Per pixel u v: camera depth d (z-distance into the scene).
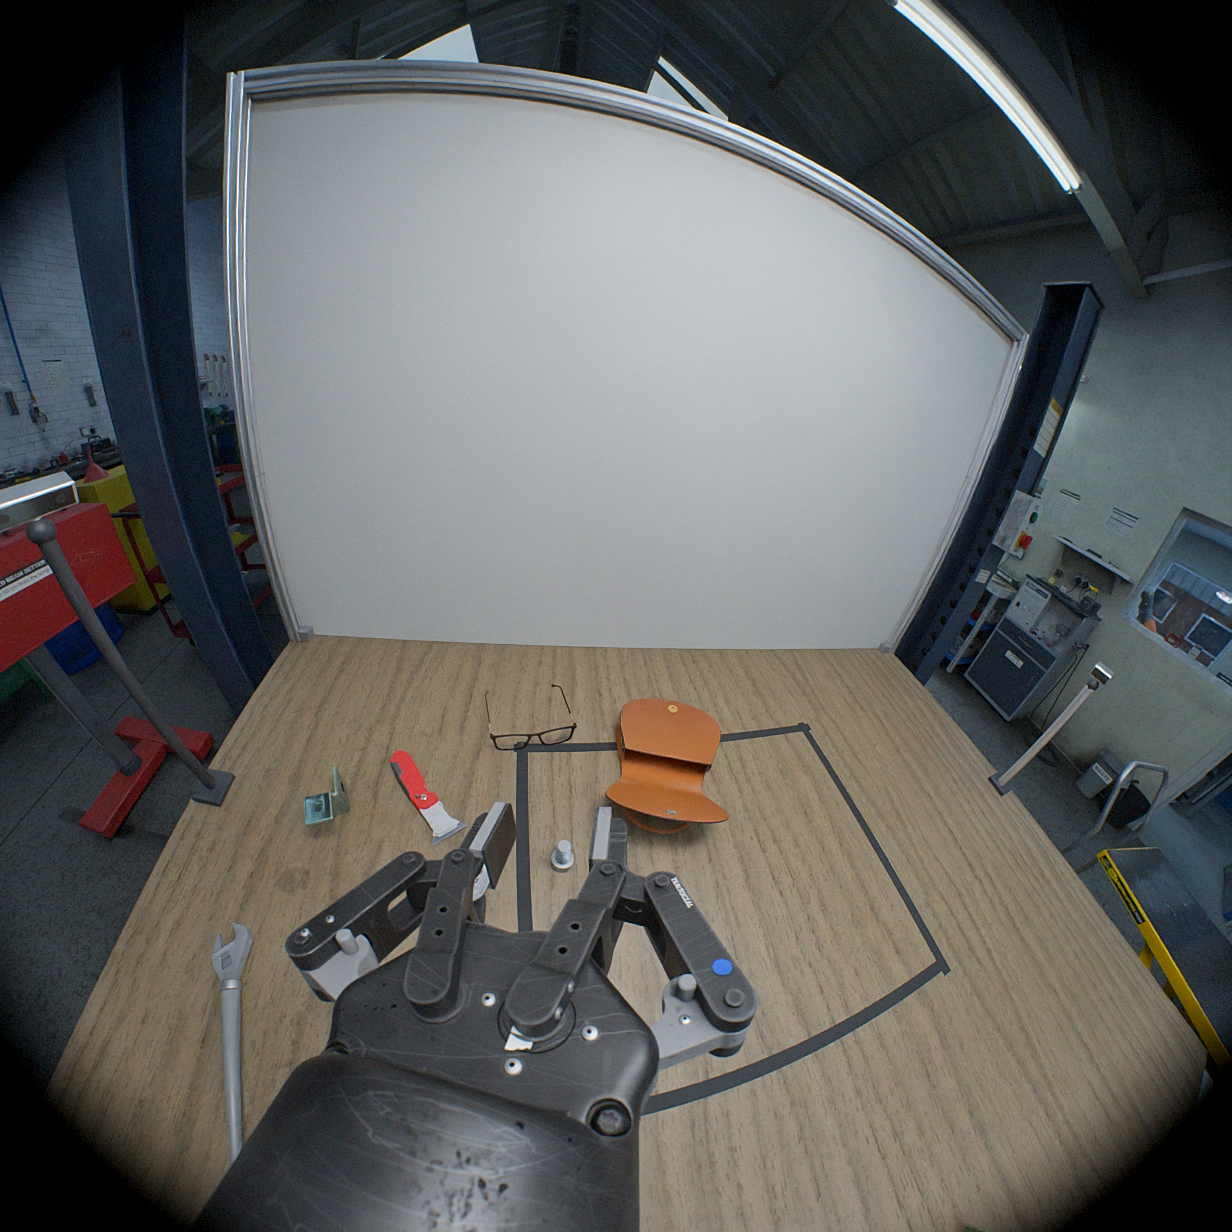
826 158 2.122
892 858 0.498
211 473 0.710
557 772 0.592
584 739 0.660
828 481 0.741
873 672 0.984
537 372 0.543
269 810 0.391
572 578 0.775
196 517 0.758
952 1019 0.259
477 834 0.132
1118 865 0.482
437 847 0.439
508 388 0.549
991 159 1.176
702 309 0.517
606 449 0.640
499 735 0.581
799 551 0.833
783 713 0.792
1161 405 0.996
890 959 0.350
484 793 0.531
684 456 0.669
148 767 0.752
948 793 0.623
